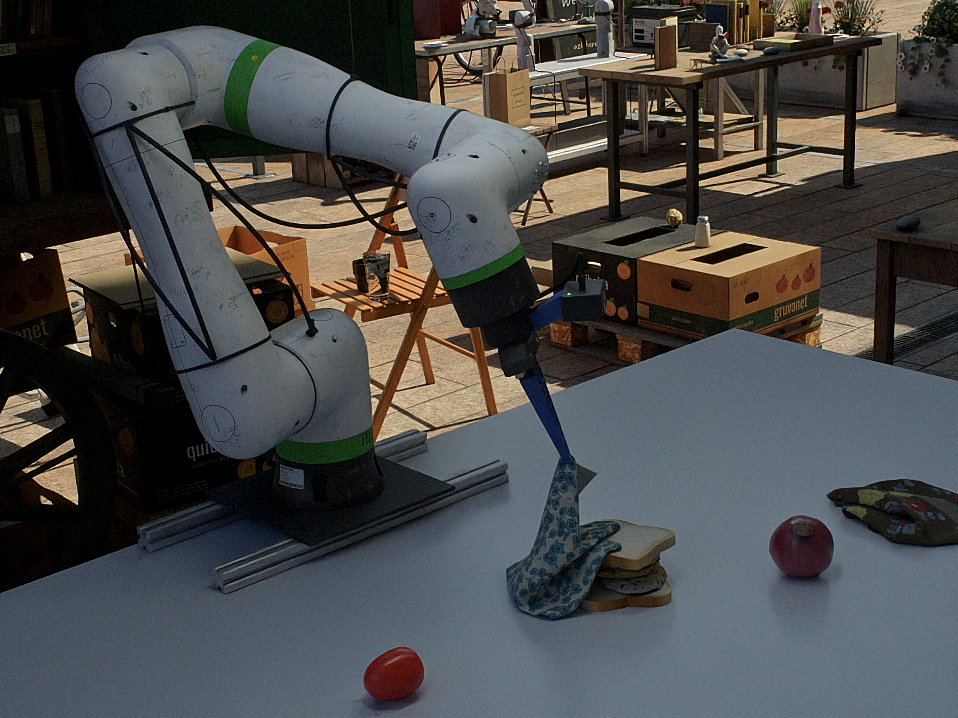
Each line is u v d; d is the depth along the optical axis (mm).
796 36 8003
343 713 1659
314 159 8790
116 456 3902
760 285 5257
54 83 3520
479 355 5022
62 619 1897
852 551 1976
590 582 1836
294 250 5443
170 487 3813
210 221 1893
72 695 1721
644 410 2502
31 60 3573
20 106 3434
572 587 1848
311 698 1691
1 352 3458
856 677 1681
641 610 1850
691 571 1943
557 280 5734
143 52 1872
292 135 1948
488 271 1759
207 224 1884
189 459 3844
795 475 2219
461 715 1644
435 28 9043
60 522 3899
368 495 2106
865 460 2260
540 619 1840
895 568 1925
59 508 3654
